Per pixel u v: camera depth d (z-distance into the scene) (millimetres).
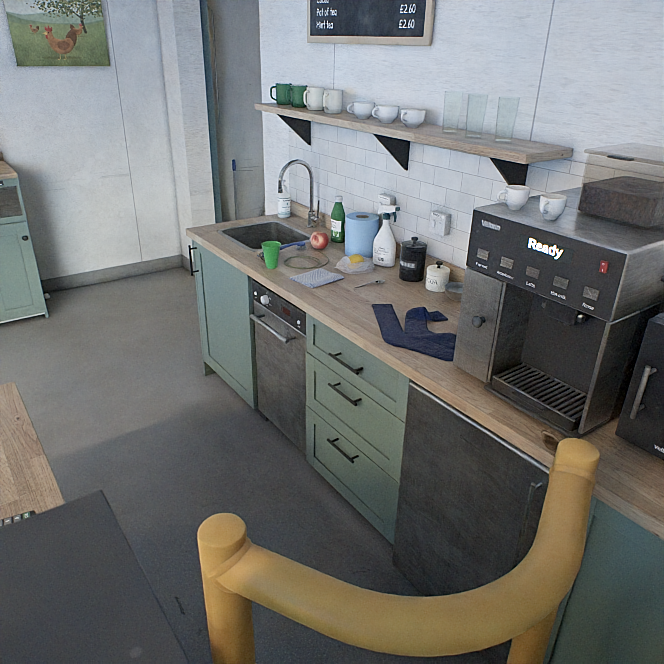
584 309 1339
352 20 2492
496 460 1566
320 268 2500
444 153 2276
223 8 4425
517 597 865
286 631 1945
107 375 3390
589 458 1114
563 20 1766
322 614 851
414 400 1794
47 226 4277
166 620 449
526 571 906
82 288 4550
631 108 1668
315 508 2460
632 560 1329
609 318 1294
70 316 4091
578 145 1826
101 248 4572
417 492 1904
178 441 2849
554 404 1487
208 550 909
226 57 4580
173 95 4298
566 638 1561
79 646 428
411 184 2470
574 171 1850
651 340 1315
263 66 3199
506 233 1466
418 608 842
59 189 4230
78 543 515
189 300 4385
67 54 3913
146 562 2188
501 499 1588
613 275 1261
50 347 3679
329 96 2522
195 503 2471
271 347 2623
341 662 1852
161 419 3010
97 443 2821
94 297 4398
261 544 2278
